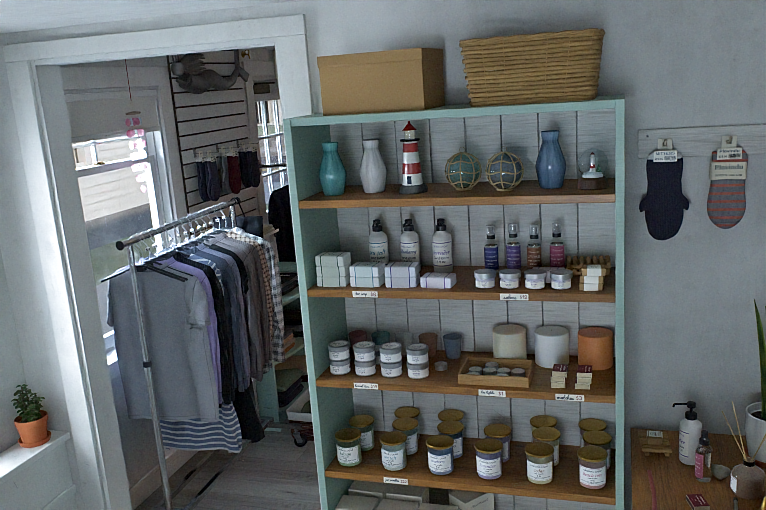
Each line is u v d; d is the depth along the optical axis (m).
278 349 3.904
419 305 2.398
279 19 2.319
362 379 2.220
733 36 1.981
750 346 2.155
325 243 2.317
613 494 2.072
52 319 2.869
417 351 2.169
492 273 2.040
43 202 2.750
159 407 3.340
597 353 2.149
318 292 2.171
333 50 2.310
